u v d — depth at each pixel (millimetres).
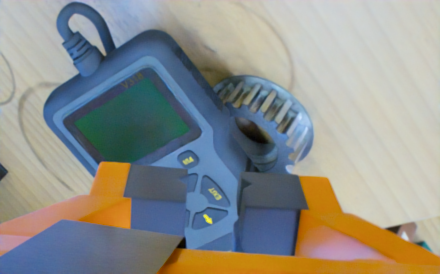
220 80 392
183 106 355
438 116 333
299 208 107
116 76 355
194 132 363
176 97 353
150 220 110
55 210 102
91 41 424
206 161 372
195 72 355
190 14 372
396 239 96
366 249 94
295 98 371
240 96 376
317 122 376
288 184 116
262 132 402
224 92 382
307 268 71
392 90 337
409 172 365
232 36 367
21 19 444
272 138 372
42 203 583
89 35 422
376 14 314
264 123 368
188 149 370
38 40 449
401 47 319
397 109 343
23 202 599
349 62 340
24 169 562
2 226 95
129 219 109
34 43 453
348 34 329
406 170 365
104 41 372
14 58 474
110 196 108
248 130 406
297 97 371
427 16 302
